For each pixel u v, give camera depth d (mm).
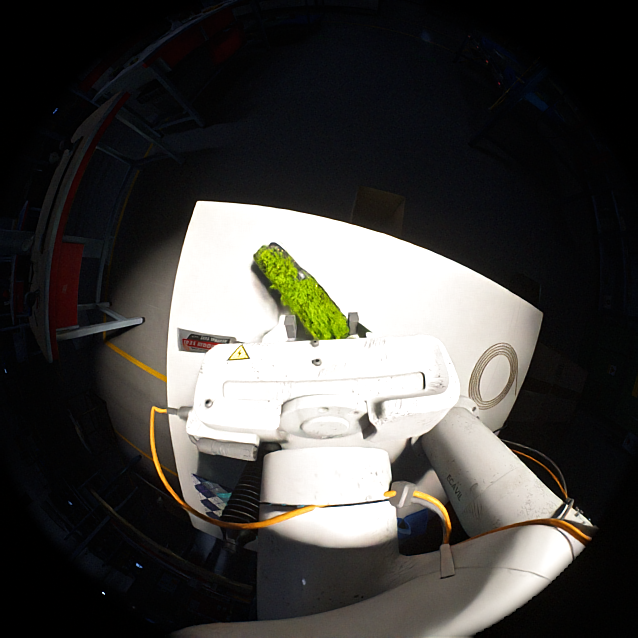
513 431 685
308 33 644
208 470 312
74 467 1786
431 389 121
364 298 249
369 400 122
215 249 252
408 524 277
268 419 116
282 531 58
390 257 240
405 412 105
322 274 249
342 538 52
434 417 112
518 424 684
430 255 236
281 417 120
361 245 241
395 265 241
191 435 119
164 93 512
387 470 86
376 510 65
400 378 135
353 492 69
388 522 62
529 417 474
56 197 265
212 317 265
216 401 125
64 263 430
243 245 249
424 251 236
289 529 57
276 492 74
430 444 228
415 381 132
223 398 127
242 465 300
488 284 233
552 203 778
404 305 247
